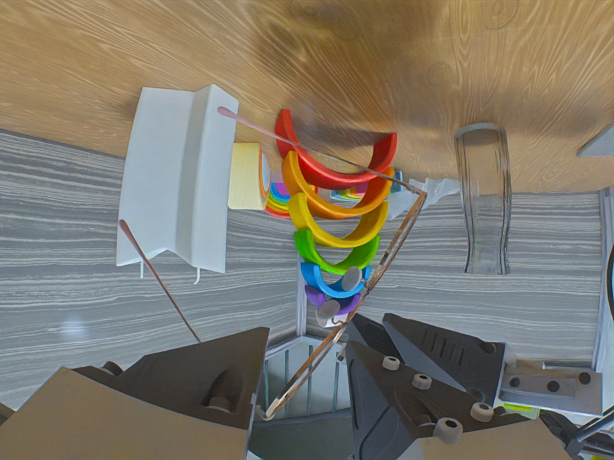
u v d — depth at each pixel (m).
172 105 0.233
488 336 0.601
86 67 0.166
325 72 0.218
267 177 0.508
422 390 0.063
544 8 0.097
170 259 0.527
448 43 0.156
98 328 0.373
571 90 0.162
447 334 0.107
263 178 0.465
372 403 0.064
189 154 0.233
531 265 0.552
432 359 0.101
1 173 0.235
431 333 0.107
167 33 0.151
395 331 0.109
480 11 0.117
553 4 0.091
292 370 2.462
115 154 0.408
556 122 0.224
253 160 0.401
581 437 0.115
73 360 0.320
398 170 0.519
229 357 0.067
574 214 0.485
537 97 0.191
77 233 0.351
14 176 0.252
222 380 0.056
